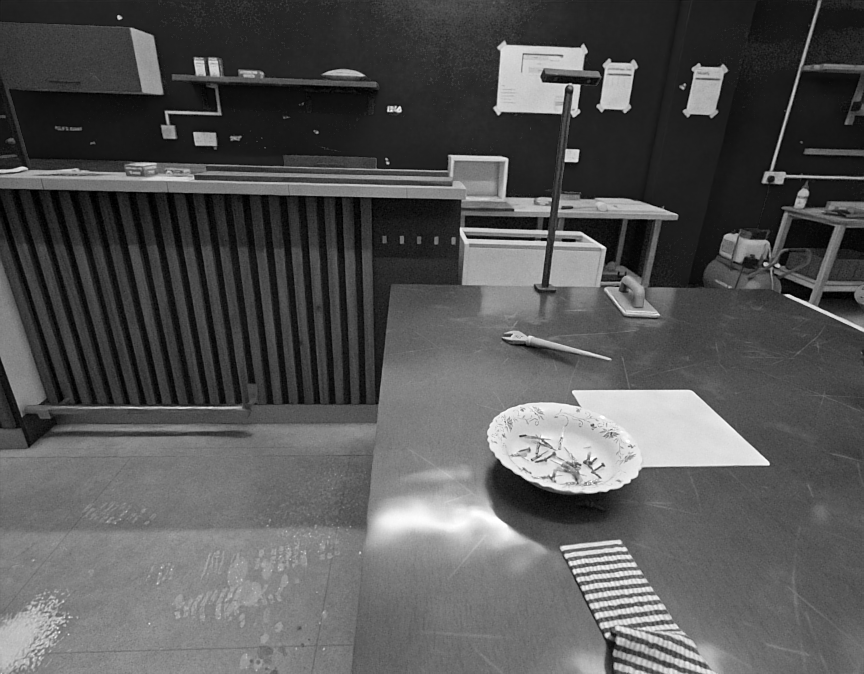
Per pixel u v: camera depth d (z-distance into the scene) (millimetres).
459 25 3397
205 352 2144
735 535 654
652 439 849
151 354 2159
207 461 2051
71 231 1915
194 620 1403
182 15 3299
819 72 3623
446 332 1263
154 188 1746
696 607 553
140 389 2224
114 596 1465
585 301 1521
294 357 2187
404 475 747
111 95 3466
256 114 3557
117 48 3085
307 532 1714
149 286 2038
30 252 1948
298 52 3416
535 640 513
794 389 1034
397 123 3625
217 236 1970
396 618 531
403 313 1380
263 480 1953
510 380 1035
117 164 3626
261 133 3609
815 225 4085
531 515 677
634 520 674
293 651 1329
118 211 1914
